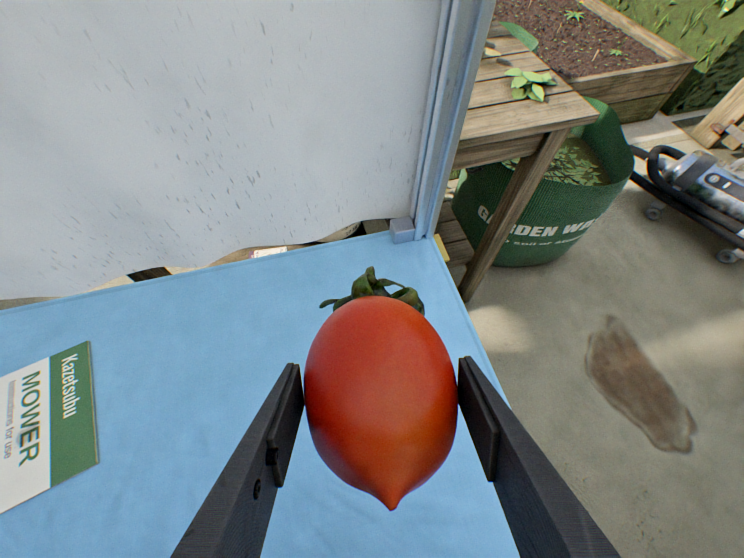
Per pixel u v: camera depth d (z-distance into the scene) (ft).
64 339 1.296
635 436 3.165
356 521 0.966
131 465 1.057
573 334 3.728
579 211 3.234
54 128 0.863
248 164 1.111
